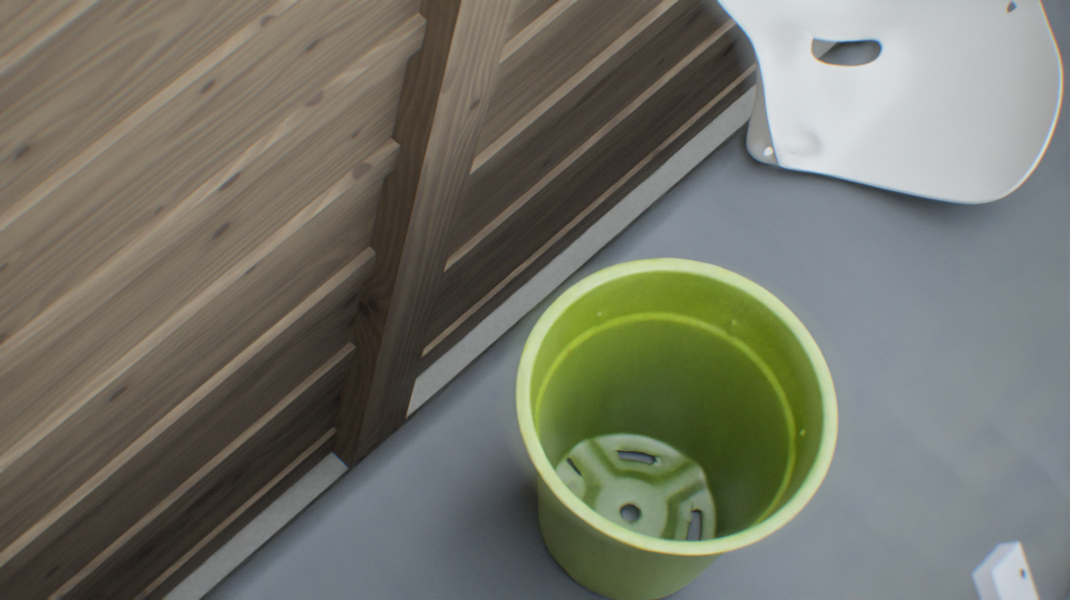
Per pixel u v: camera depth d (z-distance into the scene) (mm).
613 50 1522
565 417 1197
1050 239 1308
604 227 1749
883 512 1238
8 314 1157
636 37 1531
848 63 1333
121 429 1363
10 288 1139
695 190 1294
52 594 1461
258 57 1149
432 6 1257
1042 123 1290
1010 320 1287
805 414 1144
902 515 1239
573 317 1143
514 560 1205
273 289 1387
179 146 1168
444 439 1224
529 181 1587
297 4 1141
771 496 1150
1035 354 1281
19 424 1257
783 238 1289
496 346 1251
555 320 1131
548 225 1679
